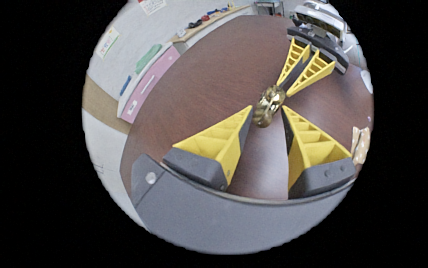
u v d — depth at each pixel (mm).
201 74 384
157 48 559
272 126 224
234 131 71
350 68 175
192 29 667
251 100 270
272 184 163
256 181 178
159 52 538
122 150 406
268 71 297
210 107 299
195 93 345
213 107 296
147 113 404
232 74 333
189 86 373
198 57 462
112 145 317
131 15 263
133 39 485
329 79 213
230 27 571
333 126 160
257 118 115
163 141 297
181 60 517
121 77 566
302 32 104
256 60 334
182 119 312
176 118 322
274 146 203
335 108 174
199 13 895
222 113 278
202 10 889
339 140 135
